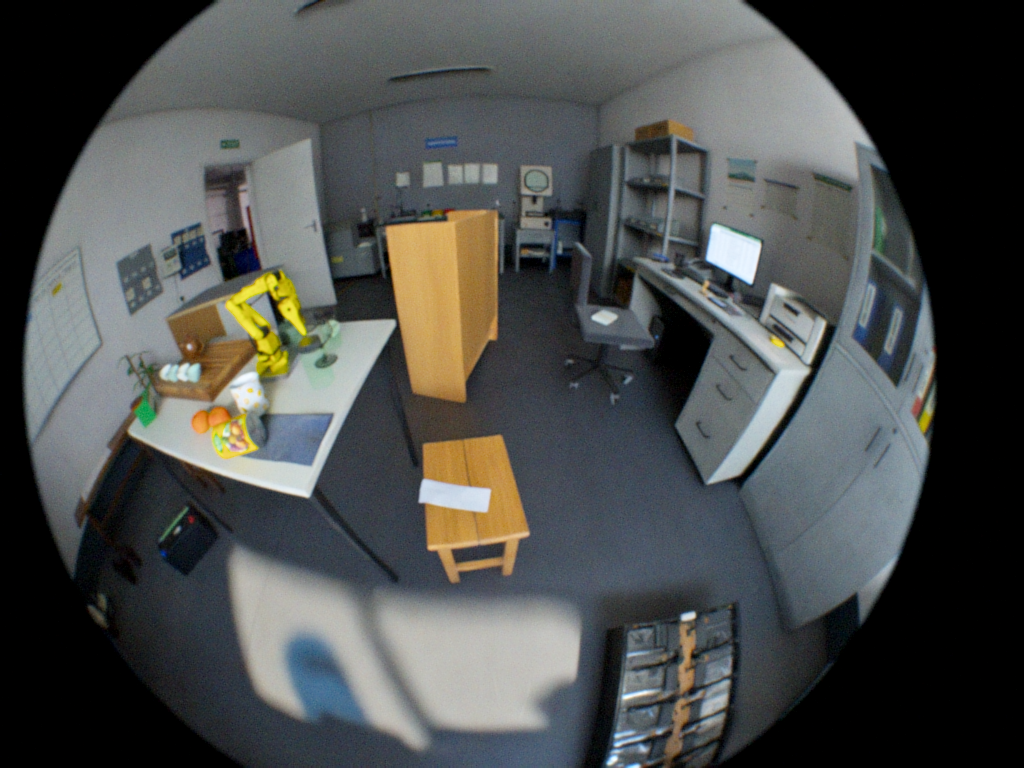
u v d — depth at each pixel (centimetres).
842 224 34.3
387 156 341.7
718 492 103.7
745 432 81.8
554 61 161.4
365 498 116.3
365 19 71.0
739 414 86.0
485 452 83.4
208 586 61.6
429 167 356.2
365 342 80.2
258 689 31.7
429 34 112.1
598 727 31.7
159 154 64.2
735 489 102.1
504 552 75.1
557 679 53.5
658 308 190.5
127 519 61.6
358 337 83.0
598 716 36.4
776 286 75.6
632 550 91.0
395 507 113.5
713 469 99.7
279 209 236.6
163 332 132.1
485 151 341.1
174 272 134.6
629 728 24.9
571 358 187.7
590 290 331.2
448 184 373.6
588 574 86.0
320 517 105.8
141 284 98.6
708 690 24.8
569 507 111.6
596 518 105.7
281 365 67.7
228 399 59.0
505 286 338.2
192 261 153.9
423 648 65.1
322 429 51.2
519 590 83.8
